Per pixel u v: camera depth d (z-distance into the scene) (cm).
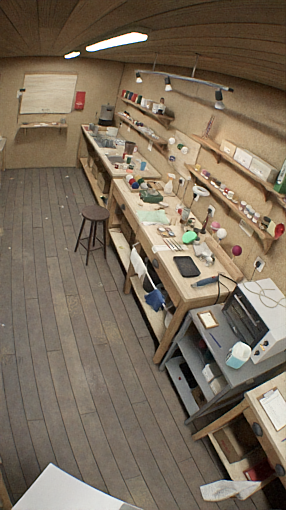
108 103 412.9
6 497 89.5
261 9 28.0
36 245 303.2
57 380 186.6
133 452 153.0
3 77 326.8
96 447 150.6
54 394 176.4
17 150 431.7
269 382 122.3
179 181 268.8
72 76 376.1
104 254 308.4
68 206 384.7
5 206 352.2
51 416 161.3
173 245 208.7
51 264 285.2
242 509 114.8
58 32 98.9
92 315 246.3
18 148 430.0
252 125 172.3
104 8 51.5
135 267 224.1
